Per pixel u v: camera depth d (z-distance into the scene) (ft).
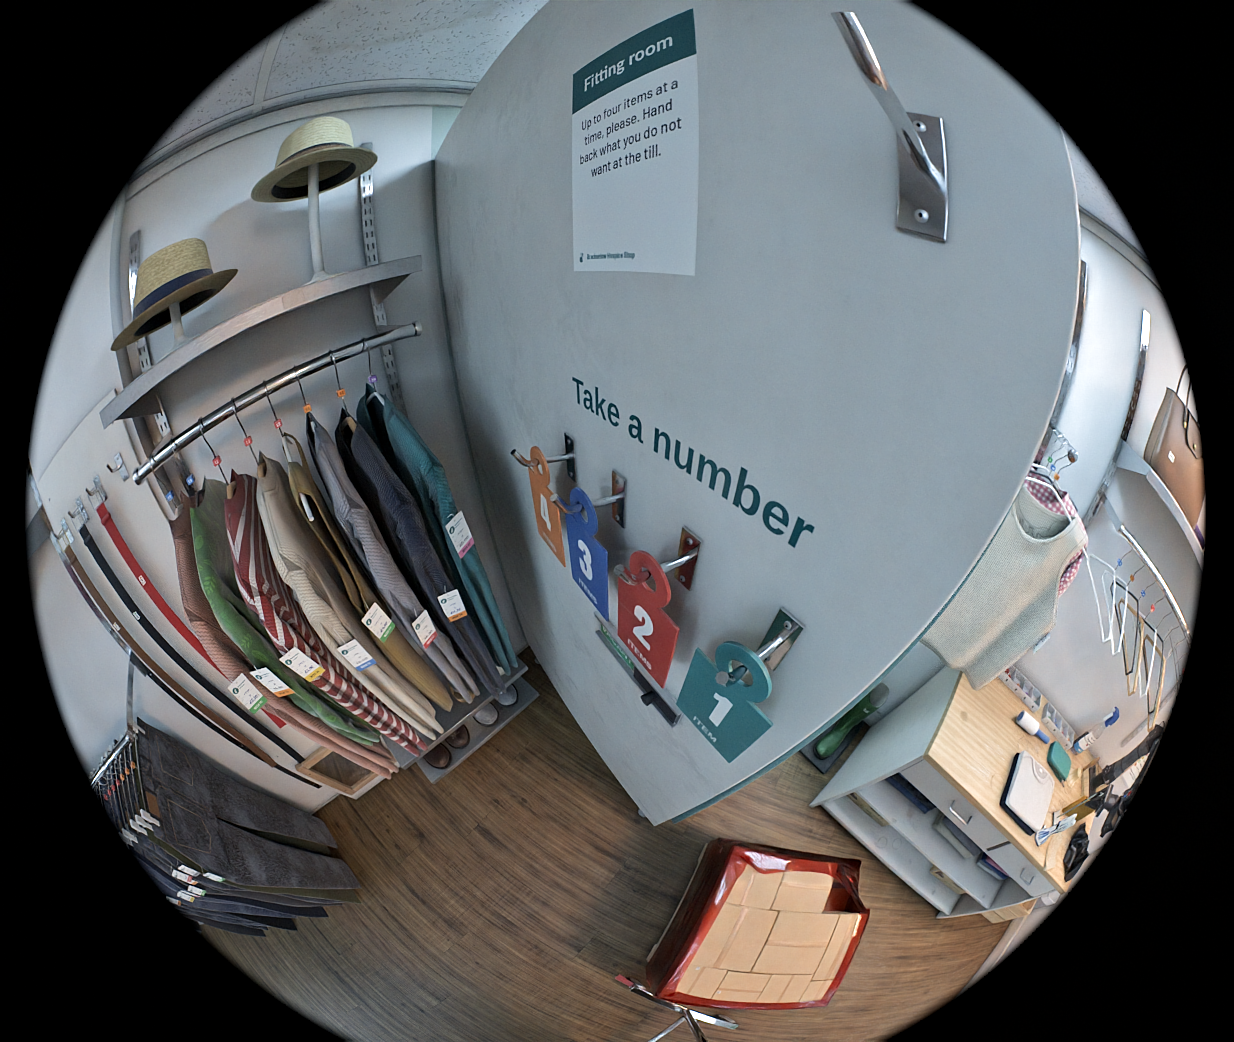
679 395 0.768
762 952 1.356
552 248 0.950
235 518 1.099
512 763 4.353
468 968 1.623
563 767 4.360
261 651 1.064
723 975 1.205
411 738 2.067
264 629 1.219
